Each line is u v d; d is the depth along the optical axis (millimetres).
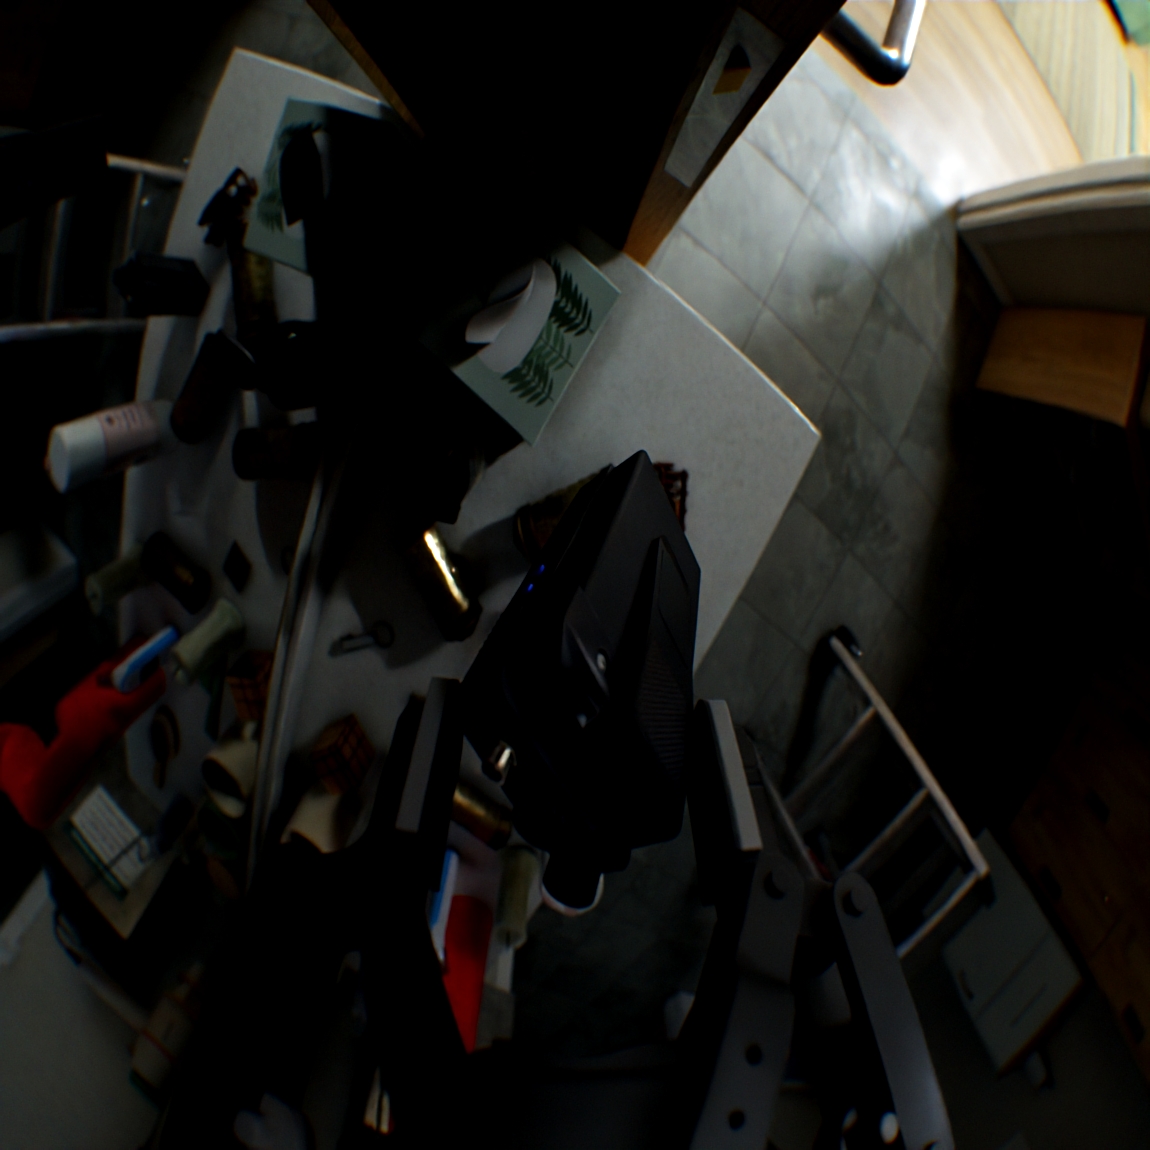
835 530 1258
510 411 330
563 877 97
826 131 956
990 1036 999
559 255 301
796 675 1386
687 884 1645
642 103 978
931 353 1097
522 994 1899
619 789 96
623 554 129
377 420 457
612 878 1636
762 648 1363
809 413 1174
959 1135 967
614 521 133
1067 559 1241
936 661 1370
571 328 314
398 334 409
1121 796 853
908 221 998
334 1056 975
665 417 449
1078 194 470
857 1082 50
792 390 1160
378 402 437
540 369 322
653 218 401
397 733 99
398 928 64
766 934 67
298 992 65
